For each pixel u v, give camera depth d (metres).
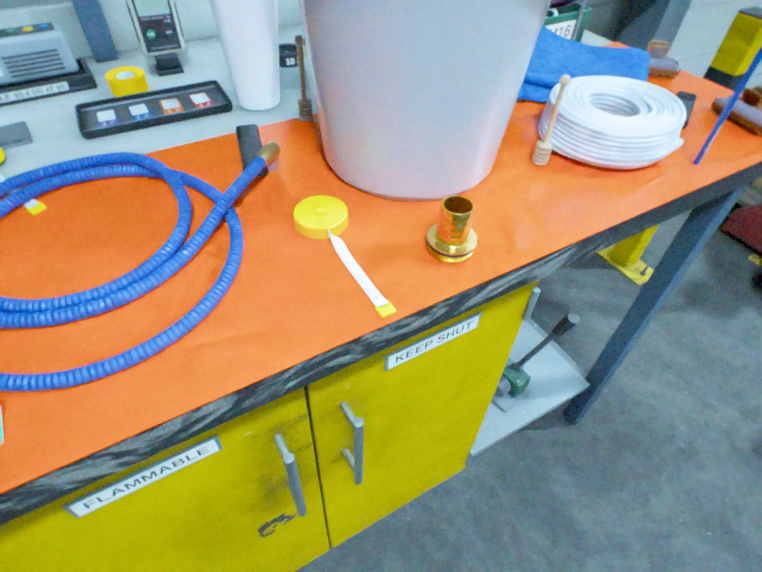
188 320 0.403
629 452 1.291
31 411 0.355
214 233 0.499
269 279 0.455
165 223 0.507
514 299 0.613
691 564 1.107
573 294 1.691
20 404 0.358
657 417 1.366
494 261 0.481
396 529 1.141
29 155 0.593
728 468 1.268
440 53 0.407
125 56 0.808
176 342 0.402
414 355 0.568
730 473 1.259
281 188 0.557
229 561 0.704
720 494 1.220
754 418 1.373
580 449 1.293
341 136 0.511
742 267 1.813
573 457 1.277
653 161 0.587
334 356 0.418
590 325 1.595
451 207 0.473
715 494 1.220
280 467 0.587
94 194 0.539
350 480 0.740
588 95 0.628
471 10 0.382
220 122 0.663
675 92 0.767
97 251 0.475
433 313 0.457
